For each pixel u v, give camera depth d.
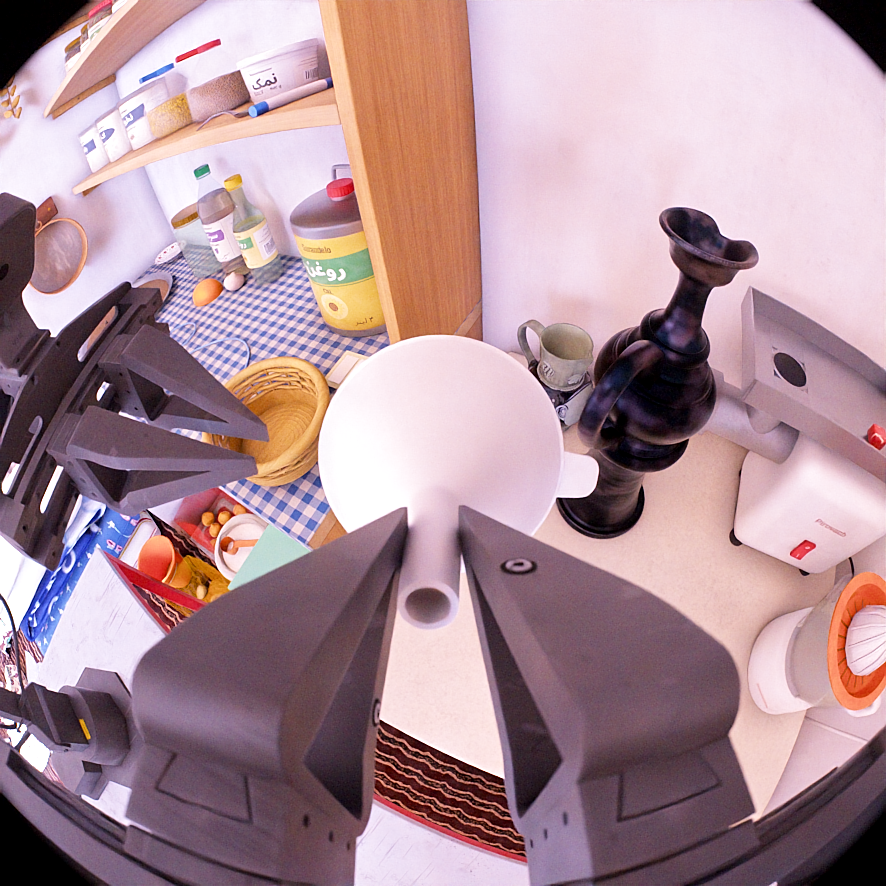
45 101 0.287
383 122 0.288
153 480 0.142
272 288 0.736
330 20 0.177
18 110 0.212
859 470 0.302
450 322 0.591
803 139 0.211
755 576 0.461
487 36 0.297
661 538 0.511
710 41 0.186
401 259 0.416
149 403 0.167
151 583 0.660
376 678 0.069
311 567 0.064
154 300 0.174
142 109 0.401
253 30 0.339
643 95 0.287
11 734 0.642
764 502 0.405
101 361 0.139
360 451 0.159
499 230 0.541
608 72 0.283
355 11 0.180
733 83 0.214
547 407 0.187
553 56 0.293
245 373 0.513
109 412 0.120
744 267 0.197
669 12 0.180
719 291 0.432
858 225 0.233
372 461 0.151
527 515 0.178
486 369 0.173
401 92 0.282
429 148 0.363
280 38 0.353
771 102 0.203
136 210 0.773
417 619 0.080
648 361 0.255
